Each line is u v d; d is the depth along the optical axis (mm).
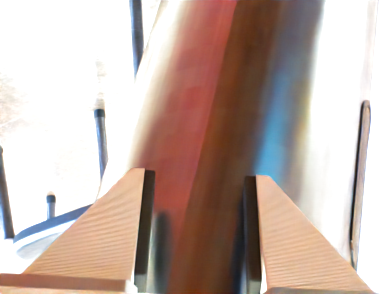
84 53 2230
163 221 186
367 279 1391
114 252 160
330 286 156
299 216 174
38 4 2034
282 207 177
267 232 169
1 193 2050
